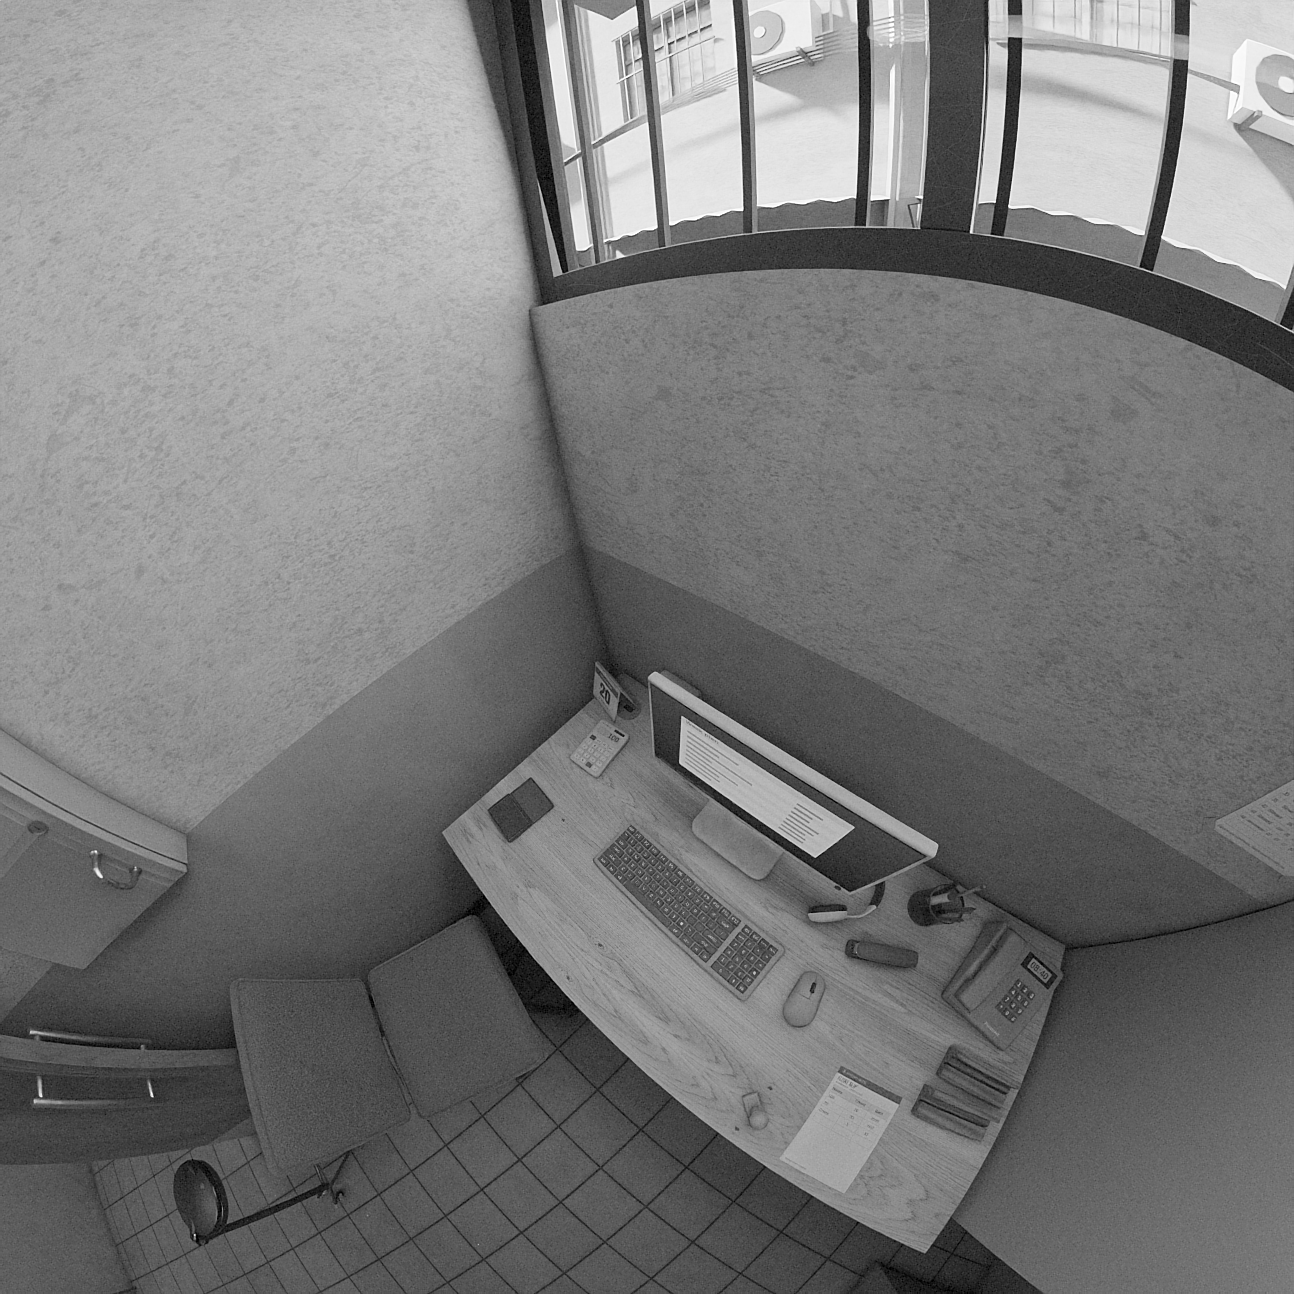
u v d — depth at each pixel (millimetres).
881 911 613
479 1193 482
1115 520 198
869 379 291
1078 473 206
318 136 169
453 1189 478
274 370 299
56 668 186
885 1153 279
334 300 307
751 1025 501
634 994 562
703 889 684
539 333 525
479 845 797
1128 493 180
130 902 242
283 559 409
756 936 605
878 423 312
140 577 260
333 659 525
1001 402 223
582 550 876
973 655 373
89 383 140
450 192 316
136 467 218
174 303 174
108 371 152
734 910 650
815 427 360
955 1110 294
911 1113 321
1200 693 179
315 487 406
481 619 740
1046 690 320
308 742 532
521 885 729
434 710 738
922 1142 275
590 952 625
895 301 231
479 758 909
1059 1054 281
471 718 832
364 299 332
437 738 773
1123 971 286
